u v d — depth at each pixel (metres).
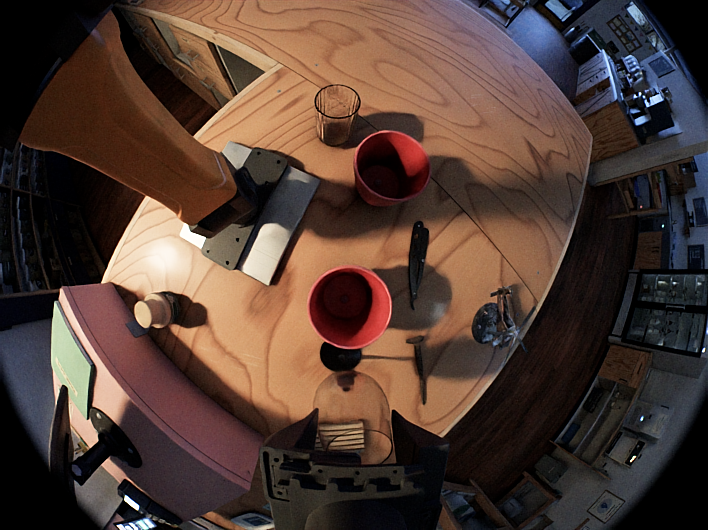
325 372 0.366
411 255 0.389
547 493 0.997
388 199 0.291
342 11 0.398
